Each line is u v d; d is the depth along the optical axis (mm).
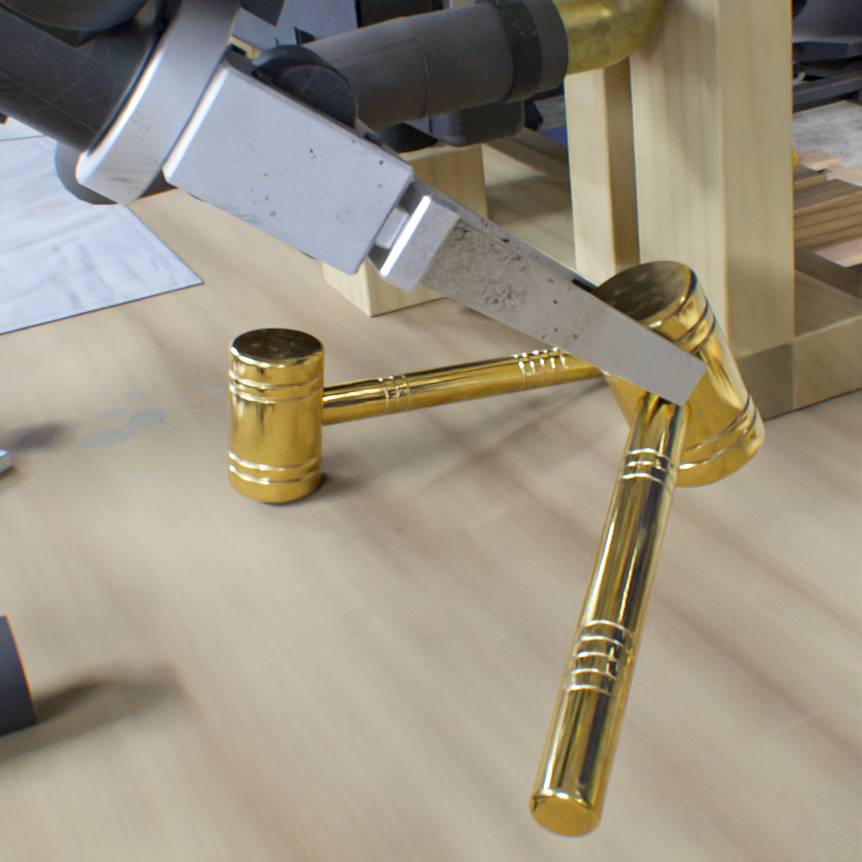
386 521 652
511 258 445
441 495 668
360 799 492
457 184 857
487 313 448
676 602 575
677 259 695
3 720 522
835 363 708
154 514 678
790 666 533
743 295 671
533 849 463
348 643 572
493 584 599
